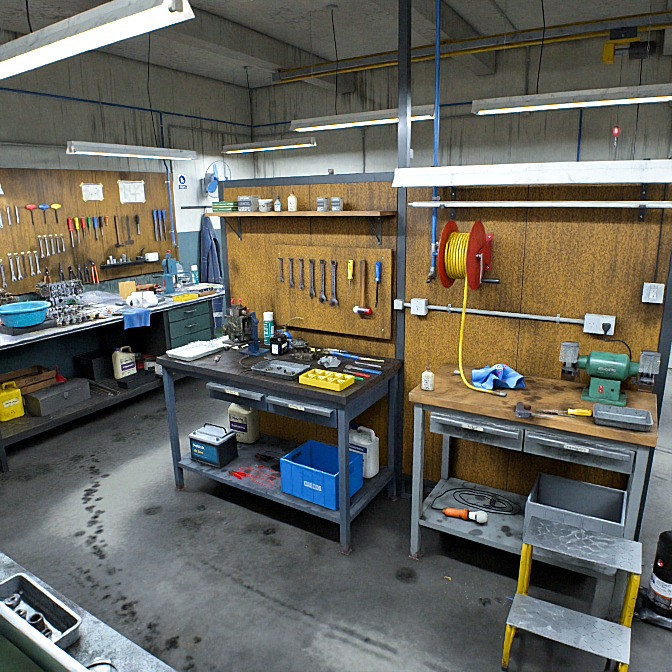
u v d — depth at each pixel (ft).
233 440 10.334
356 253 9.273
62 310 13.834
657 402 7.367
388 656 6.502
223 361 9.498
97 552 8.565
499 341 8.406
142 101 16.789
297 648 6.650
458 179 7.200
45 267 14.559
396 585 7.767
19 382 13.169
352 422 9.830
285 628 6.983
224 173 20.500
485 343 8.537
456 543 8.710
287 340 9.678
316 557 8.436
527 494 8.744
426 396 7.489
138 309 13.787
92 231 15.720
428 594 7.565
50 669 2.276
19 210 13.724
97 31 5.448
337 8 12.258
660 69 13.946
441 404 7.392
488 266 8.205
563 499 8.078
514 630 6.548
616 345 7.493
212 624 7.056
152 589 7.722
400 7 7.980
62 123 14.552
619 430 6.218
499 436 7.117
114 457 11.889
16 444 12.548
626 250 7.144
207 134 19.459
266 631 6.934
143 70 16.656
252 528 9.226
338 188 9.301
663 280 6.985
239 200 9.908
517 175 6.804
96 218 15.783
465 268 7.484
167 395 9.979
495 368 7.716
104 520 9.467
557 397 7.317
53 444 12.551
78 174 15.081
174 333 15.003
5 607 2.503
